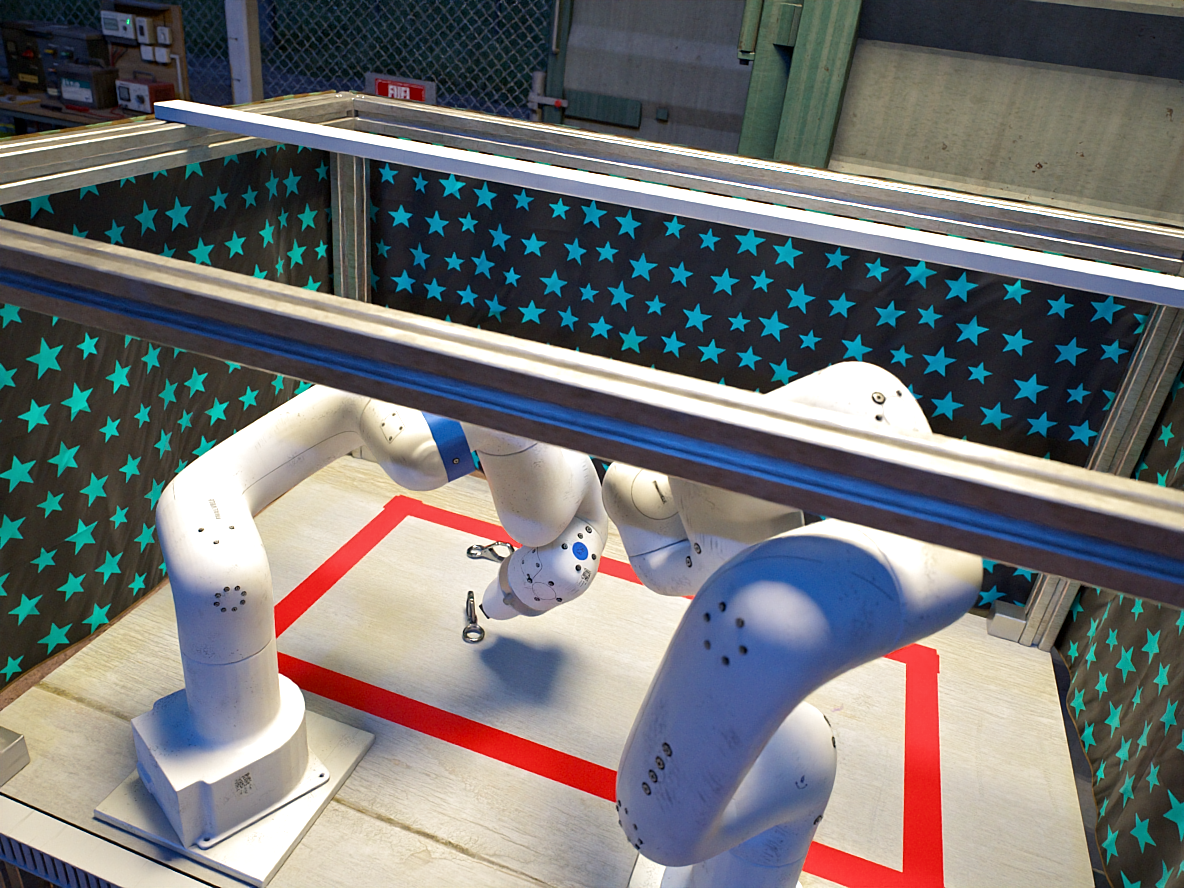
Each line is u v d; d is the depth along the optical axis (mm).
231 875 787
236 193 1082
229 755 796
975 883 857
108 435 978
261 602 755
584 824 871
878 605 452
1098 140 1254
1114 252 960
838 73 1322
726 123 3757
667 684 501
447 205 1259
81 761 876
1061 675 1572
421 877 804
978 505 405
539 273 1255
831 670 447
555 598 942
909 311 1117
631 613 1165
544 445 829
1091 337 1054
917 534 421
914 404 510
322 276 1302
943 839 899
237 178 1077
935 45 1288
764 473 436
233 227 1092
